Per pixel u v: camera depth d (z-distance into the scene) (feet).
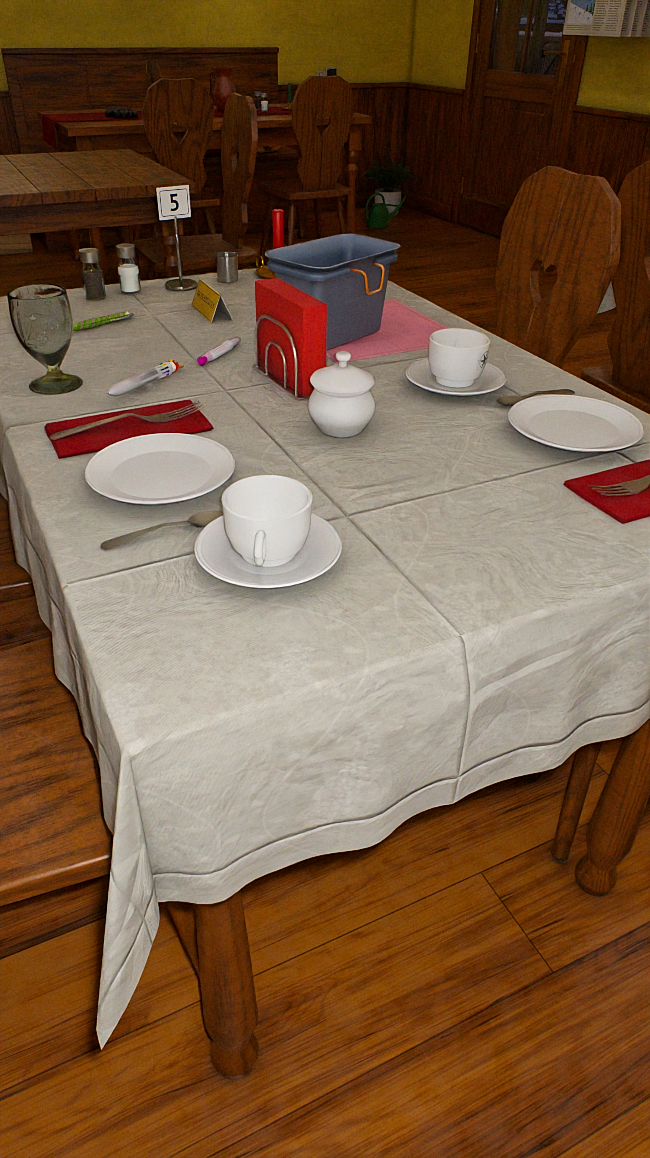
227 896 2.294
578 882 4.349
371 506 2.852
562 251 5.056
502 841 4.587
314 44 17.059
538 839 4.601
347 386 3.148
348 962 3.992
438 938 4.101
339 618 2.323
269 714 2.048
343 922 4.167
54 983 3.888
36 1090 3.503
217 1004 3.130
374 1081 3.549
